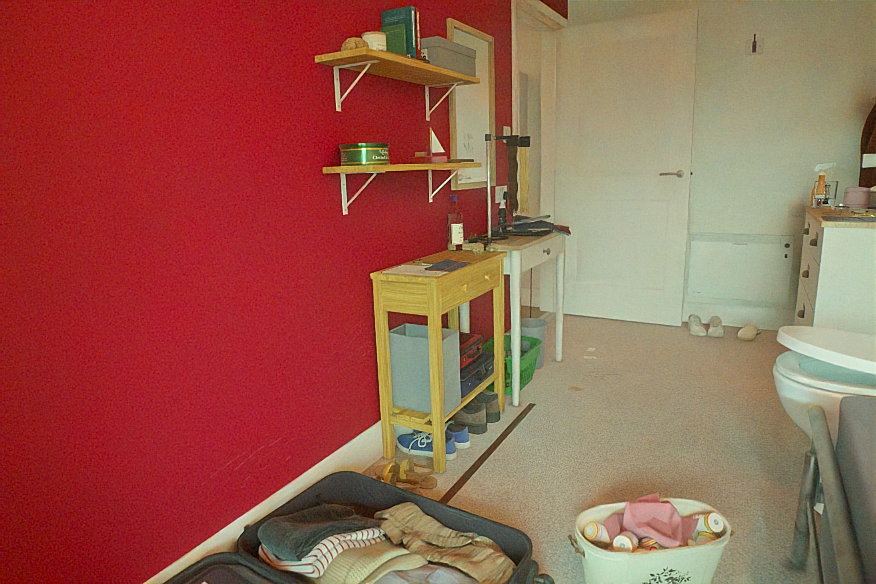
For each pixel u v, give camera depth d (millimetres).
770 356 3086
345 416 1973
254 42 1489
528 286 4373
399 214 2175
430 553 1447
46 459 1106
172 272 1331
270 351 1633
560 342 3113
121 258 1216
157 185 1278
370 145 1718
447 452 2112
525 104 4042
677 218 3545
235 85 1447
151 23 1229
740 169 3480
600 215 3806
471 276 2119
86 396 1170
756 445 2134
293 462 1754
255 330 1576
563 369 3016
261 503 1639
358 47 1724
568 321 3923
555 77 3820
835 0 3059
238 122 1466
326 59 1671
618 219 3747
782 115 3307
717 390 2662
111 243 1194
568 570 1516
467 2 2525
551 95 3852
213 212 1421
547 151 3960
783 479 1896
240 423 1553
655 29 3387
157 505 1339
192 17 1318
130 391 1258
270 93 1554
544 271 4157
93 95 1133
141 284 1263
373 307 2071
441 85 2280
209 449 1465
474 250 2312
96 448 1196
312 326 1785
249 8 1464
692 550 1348
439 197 2440
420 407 2083
